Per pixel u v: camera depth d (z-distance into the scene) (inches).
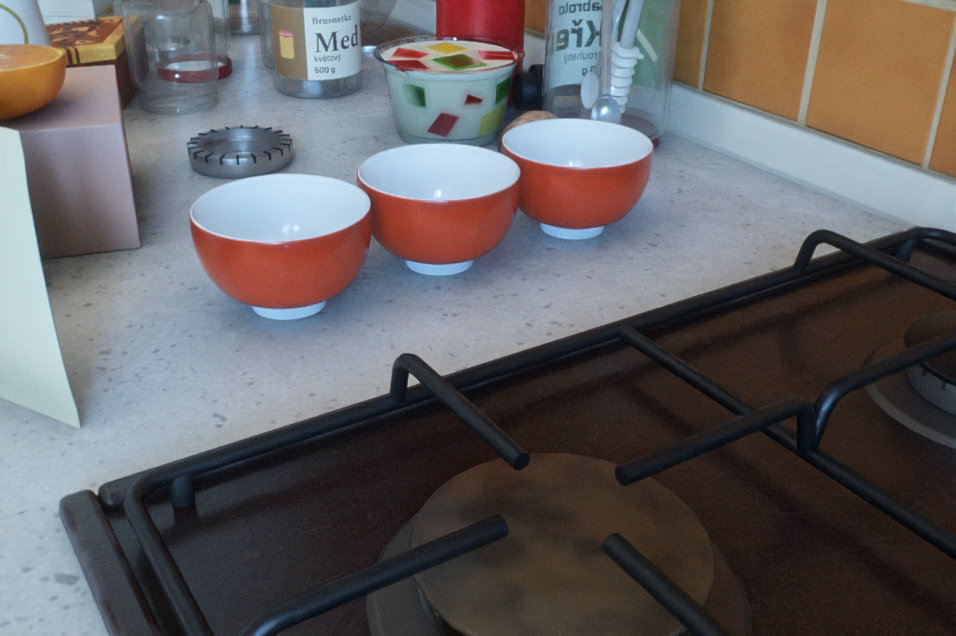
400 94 28.85
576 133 25.10
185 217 24.73
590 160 25.25
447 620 11.77
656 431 16.63
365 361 18.85
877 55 25.25
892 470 15.79
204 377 18.28
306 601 10.83
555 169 22.08
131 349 19.12
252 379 18.24
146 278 21.77
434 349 19.27
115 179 22.20
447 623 12.01
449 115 28.60
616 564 12.38
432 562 11.55
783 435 15.47
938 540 13.46
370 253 23.04
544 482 13.80
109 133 21.71
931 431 16.59
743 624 12.73
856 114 26.19
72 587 13.57
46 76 21.19
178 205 25.40
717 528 14.52
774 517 14.75
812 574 13.71
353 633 12.66
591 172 22.00
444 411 17.06
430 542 11.70
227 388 17.96
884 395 17.47
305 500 14.94
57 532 14.54
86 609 13.22
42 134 21.28
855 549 14.16
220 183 26.78
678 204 25.92
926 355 15.80
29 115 22.09
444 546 11.64
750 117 28.92
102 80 24.62
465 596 11.97
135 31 34.24
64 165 21.71
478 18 31.18
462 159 23.24
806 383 18.01
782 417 14.27
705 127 30.07
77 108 22.59
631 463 13.04
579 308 20.83
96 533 13.88
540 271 22.34
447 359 18.95
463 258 21.27
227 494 15.04
